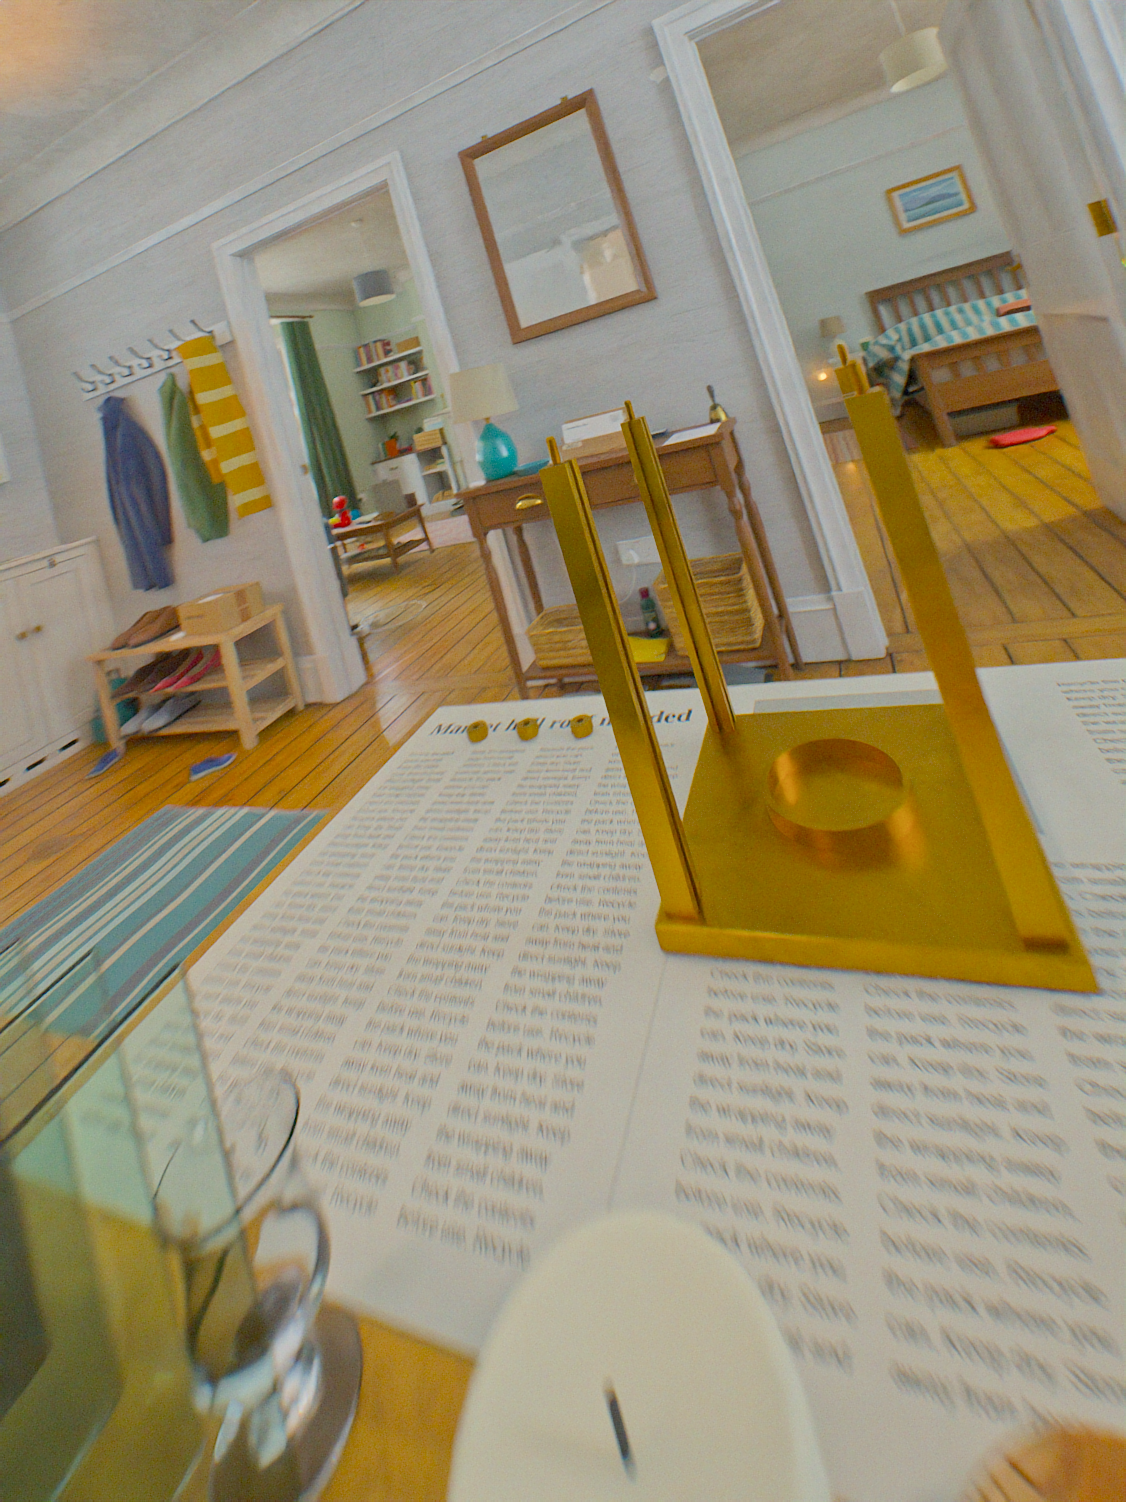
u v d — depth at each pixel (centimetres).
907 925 24.2
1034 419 406.6
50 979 153.7
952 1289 16.0
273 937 34.6
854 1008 23.0
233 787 224.2
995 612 196.4
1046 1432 10.7
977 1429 14.0
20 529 335.7
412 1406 16.7
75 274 335.2
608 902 30.6
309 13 263.3
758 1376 10.5
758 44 429.7
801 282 619.2
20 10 230.5
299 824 189.0
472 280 241.6
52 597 312.3
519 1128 22.2
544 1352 11.5
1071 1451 10.6
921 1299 16.0
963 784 30.0
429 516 740.1
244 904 38.1
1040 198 212.7
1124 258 510.1
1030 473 311.1
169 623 288.9
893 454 23.4
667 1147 20.5
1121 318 177.0
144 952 153.8
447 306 246.4
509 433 238.0
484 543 209.0
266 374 287.7
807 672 193.1
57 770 287.1
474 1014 26.9
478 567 436.2
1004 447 364.9
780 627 189.6
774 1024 23.2
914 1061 20.9
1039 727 33.9
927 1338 15.4
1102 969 22.0
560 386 229.1
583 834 35.7
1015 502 279.1
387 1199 21.3
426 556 521.5
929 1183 18.0
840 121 600.3
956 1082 20.0
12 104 278.7
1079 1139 18.0
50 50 253.7
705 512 210.5
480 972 28.8
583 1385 11.0
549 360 230.4
